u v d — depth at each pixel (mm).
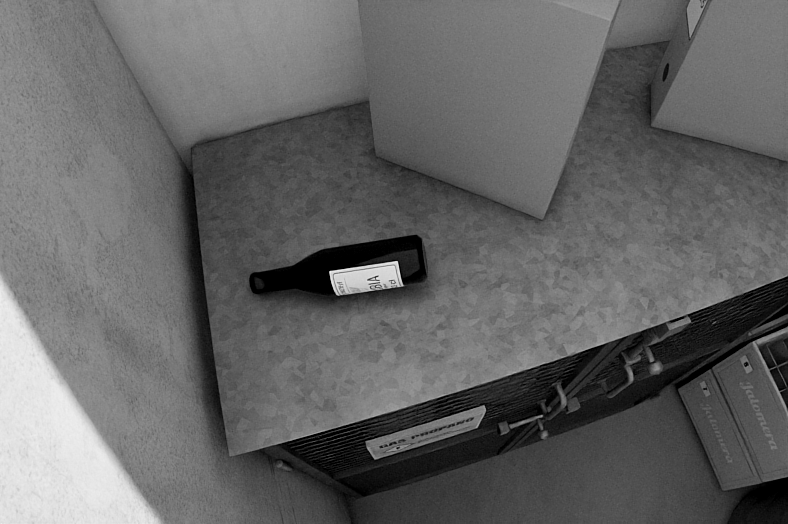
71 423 336
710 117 741
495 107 584
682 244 696
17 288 315
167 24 626
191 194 847
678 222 713
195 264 769
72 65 476
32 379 306
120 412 415
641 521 1670
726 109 718
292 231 723
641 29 875
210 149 798
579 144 781
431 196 743
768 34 592
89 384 378
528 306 662
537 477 1759
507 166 659
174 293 640
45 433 302
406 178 759
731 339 1206
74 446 331
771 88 659
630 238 703
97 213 471
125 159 579
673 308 653
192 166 860
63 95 445
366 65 623
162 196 689
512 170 661
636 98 825
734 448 1574
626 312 653
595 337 639
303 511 1021
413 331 651
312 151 788
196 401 611
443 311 662
